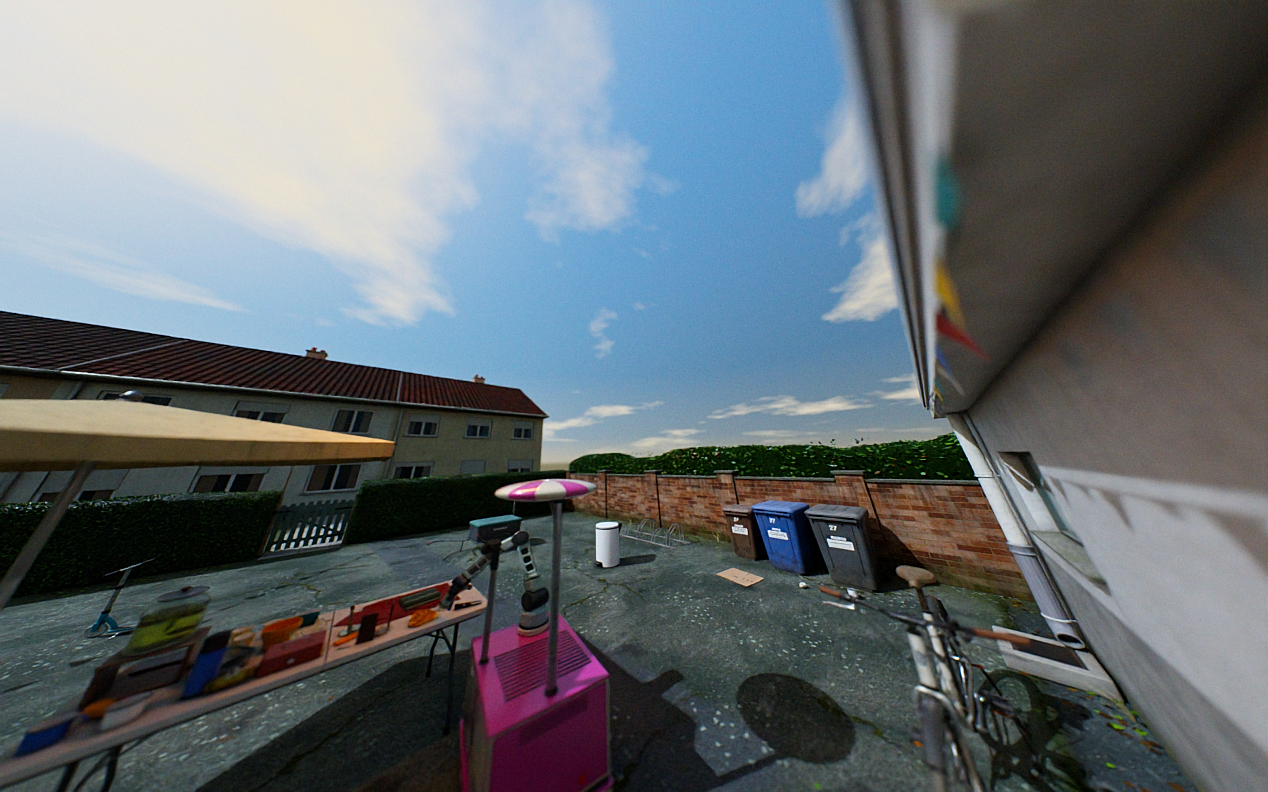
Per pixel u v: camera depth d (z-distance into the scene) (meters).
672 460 6.764
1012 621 2.392
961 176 0.353
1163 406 0.526
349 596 3.262
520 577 3.651
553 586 1.355
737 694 1.741
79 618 2.953
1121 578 1.005
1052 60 0.250
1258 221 0.307
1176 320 0.436
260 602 3.184
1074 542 1.589
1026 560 2.123
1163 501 0.634
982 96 0.274
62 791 0.960
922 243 0.566
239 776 1.362
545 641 1.569
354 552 4.992
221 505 4.696
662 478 6.262
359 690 1.869
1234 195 0.316
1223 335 0.385
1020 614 2.489
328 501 5.692
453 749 1.459
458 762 1.394
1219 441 0.453
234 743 1.530
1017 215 0.415
